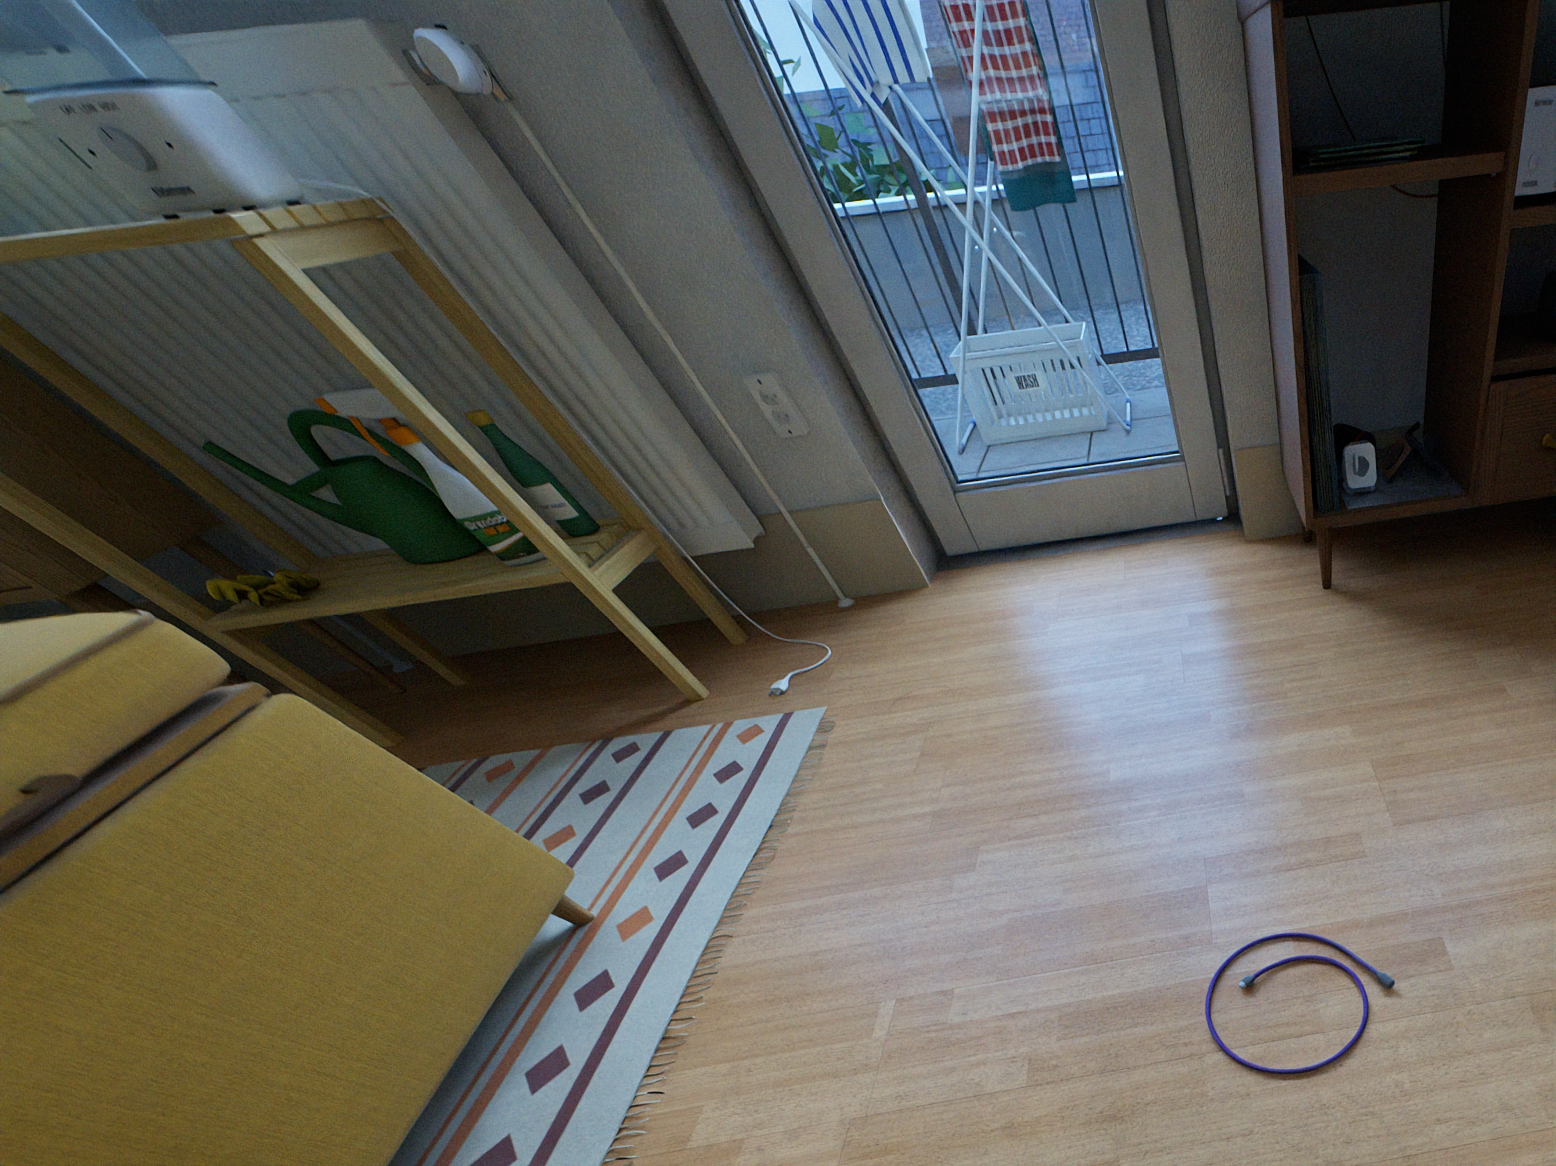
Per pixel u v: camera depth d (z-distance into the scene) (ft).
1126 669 4.095
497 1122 2.419
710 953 2.881
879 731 3.858
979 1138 2.272
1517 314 4.255
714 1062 2.535
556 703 4.318
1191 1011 2.530
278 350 3.333
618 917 3.033
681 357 3.728
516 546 3.554
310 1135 1.968
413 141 2.917
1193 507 5.243
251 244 2.508
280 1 2.770
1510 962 2.568
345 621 4.495
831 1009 2.651
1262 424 4.576
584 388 3.639
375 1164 2.090
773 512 4.509
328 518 3.585
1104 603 4.661
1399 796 3.203
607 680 4.463
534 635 4.839
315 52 2.701
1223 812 3.218
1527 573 4.507
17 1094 1.533
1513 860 2.895
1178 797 3.310
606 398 3.678
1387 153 3.008
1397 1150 2.149
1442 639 4.059
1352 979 2.569
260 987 1.937
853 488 4.475
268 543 3.773
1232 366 4.290
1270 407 4.504
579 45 2.969
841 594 4.870
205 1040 1.816
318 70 2.734
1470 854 2.935
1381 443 4.762
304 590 3.624
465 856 2.522
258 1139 1.869
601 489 3.830
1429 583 4.515
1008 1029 2.536
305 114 2.813
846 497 4.510
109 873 1.726
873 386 4.333
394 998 2.225
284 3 2.775
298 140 2.865
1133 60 3.465
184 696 1.928
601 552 3.785
